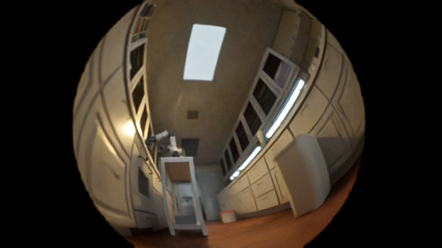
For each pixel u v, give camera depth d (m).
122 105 0.484
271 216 0.993
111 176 0.295
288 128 1.103
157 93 2.291
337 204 0.112
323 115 0.679
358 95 0.175
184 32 1.485
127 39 0.284
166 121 2.929
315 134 0.755
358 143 0.222
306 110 0.852
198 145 3.968
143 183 0.894
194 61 1.989
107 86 0.281
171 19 1.175
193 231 1.026
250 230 0.658
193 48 1.782
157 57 1.711
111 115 0.362
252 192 1.649
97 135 0.234
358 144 0.221
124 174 0.458
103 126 0.288
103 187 0.188
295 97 1.514
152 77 1.987
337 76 0.414
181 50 1.754
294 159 0.587
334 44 0.226
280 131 1.173
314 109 0.759
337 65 0.357
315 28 0.576
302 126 0.906
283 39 1.517
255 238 0.396
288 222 0.439
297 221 0.353
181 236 0.666
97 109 0.228
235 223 1.395
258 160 1.611
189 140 3.683
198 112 2.939
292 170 0.585
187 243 0.437
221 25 1.496
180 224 0.792
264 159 1.457
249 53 2.025
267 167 1.385
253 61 2.175
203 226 0.767
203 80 2.334
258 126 2.188
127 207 0.338
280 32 1.506
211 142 3.974
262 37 1.740
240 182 2.030
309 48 1.027
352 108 0.308
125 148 0.526
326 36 0.277
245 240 0.411
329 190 0.401
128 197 0.399
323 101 0.648
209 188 4.374
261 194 1.419
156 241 0.319
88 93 0.136
